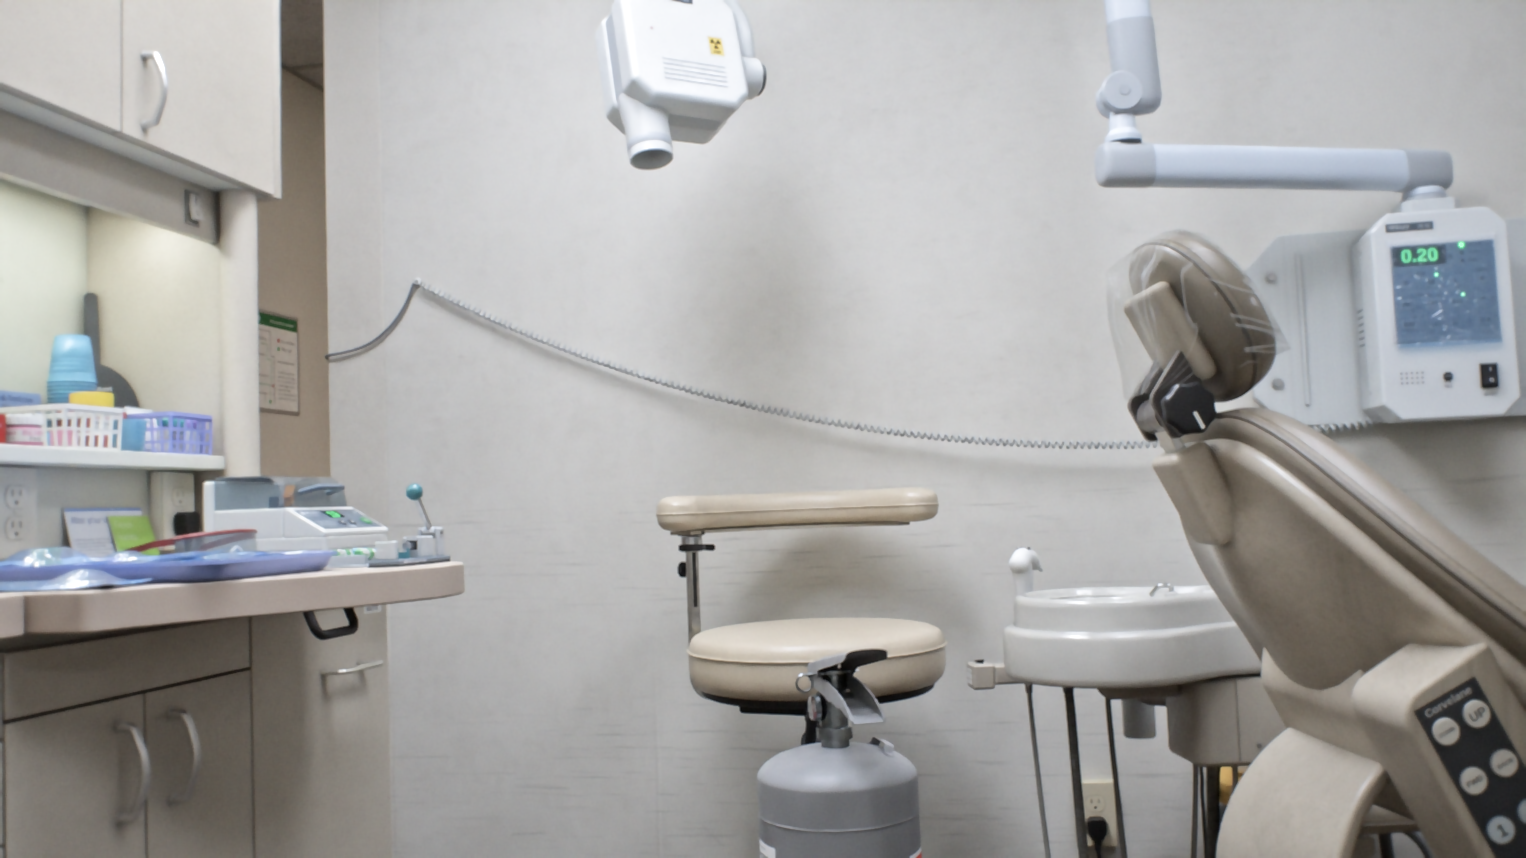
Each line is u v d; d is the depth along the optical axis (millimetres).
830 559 2339
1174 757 2198
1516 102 2141
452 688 2476
